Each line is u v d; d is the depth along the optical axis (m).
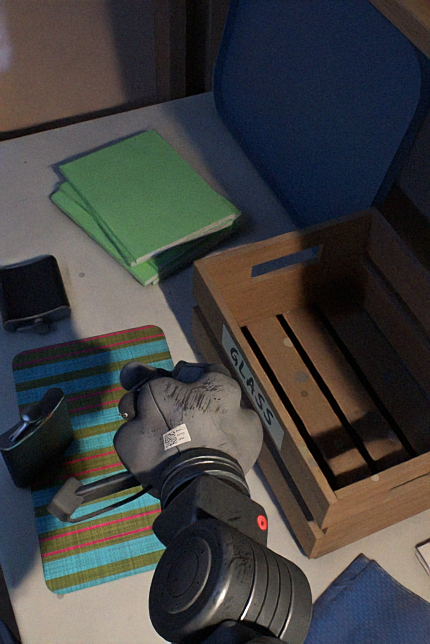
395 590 0.790
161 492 0.486
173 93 1.569
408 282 0.893
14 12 1.385
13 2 1.370
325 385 0.944
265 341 0.983
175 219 1.065
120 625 0.768
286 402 0.927
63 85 1.546
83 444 0.891
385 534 0.836
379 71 0.917
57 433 0.838
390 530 0.839
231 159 1.217
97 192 1.094
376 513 0.776
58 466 0.873
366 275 0.986
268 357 0.968
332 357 0.971
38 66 1.489
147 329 0.999
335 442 0.895
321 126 1.044
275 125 1.151
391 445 0.895
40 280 1.017
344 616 0.775
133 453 0.515
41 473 0.857
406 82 0.878
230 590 0.377
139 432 0.518
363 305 1.021
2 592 1.505
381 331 1.011
